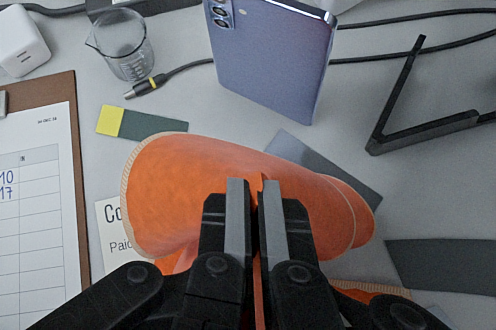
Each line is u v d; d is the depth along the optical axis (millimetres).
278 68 320
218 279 116
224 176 163
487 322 300
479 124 341
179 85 420
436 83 367
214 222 143
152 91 424
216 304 109
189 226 177
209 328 97
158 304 115
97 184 394
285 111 373
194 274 118
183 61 431
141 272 118
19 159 420
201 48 433
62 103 437
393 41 392
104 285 117
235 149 198
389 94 372
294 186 181
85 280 357
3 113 442
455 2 396
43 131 428
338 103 378
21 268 373
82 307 112
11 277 372
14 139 431
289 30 274
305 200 190
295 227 137
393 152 351
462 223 322
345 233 234
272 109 385
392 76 378
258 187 149
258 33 297
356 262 323
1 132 438
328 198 223
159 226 188
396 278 315
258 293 168
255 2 270
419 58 380
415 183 338
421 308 106
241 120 391
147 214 191
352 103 375
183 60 431
